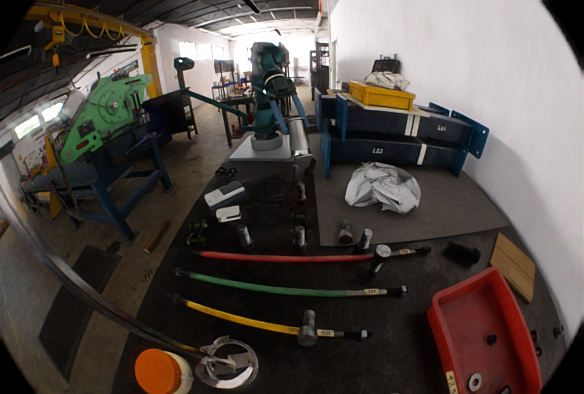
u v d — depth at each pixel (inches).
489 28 10.24
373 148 24.77
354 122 23.21
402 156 24.93
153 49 127.15
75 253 52.43
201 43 300.23
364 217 18.83
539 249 8.97
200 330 10.58
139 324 3.22
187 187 91.57
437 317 8.12
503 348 4.74
